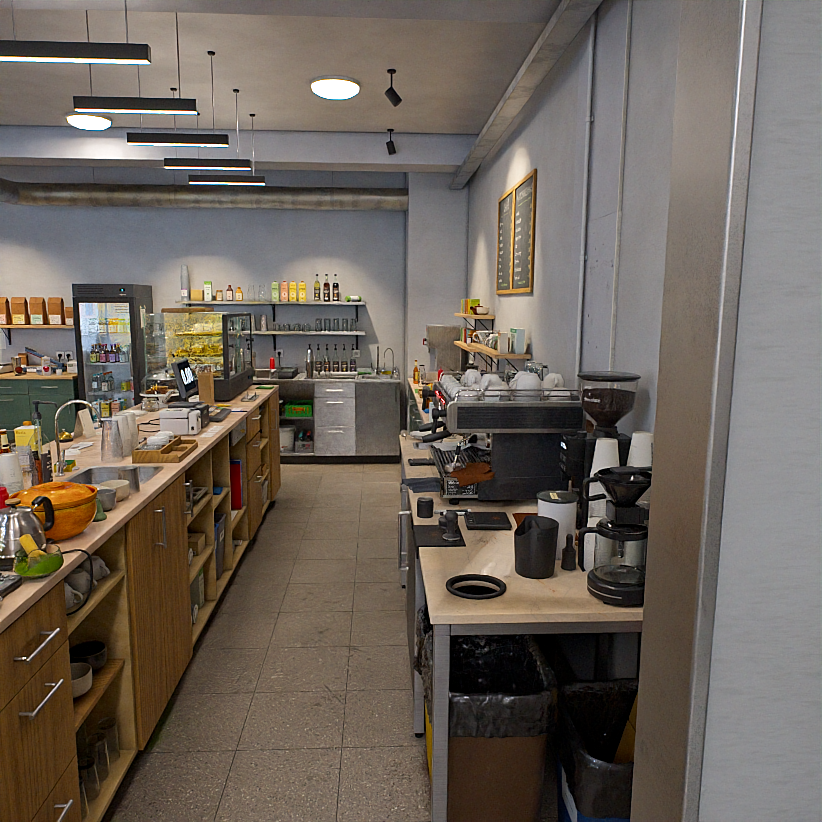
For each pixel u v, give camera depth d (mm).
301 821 2297
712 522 451
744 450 457
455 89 4865
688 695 472
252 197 6931
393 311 7782
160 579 2699
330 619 3762
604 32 2790
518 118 4546
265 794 2422
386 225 7633
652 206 2343
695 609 462
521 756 1914
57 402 7179
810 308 444
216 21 3713
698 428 457
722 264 426
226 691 3060
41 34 3911
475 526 2374
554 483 2635
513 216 4621
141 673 2480
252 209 7535
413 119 5668
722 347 433
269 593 4092
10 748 1592
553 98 3649
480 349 4730
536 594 1861
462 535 2330
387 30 3819
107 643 2406
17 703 1624
